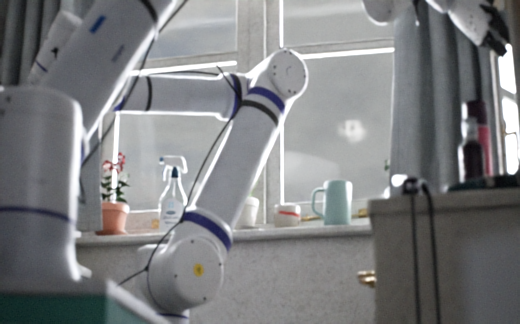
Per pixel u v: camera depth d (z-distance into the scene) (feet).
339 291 8.364
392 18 6.235
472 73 7.970
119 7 4.963
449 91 8.026
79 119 4.174
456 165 8.149
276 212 8.774
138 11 5.014
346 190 8.604
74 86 4.700
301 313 8.387
